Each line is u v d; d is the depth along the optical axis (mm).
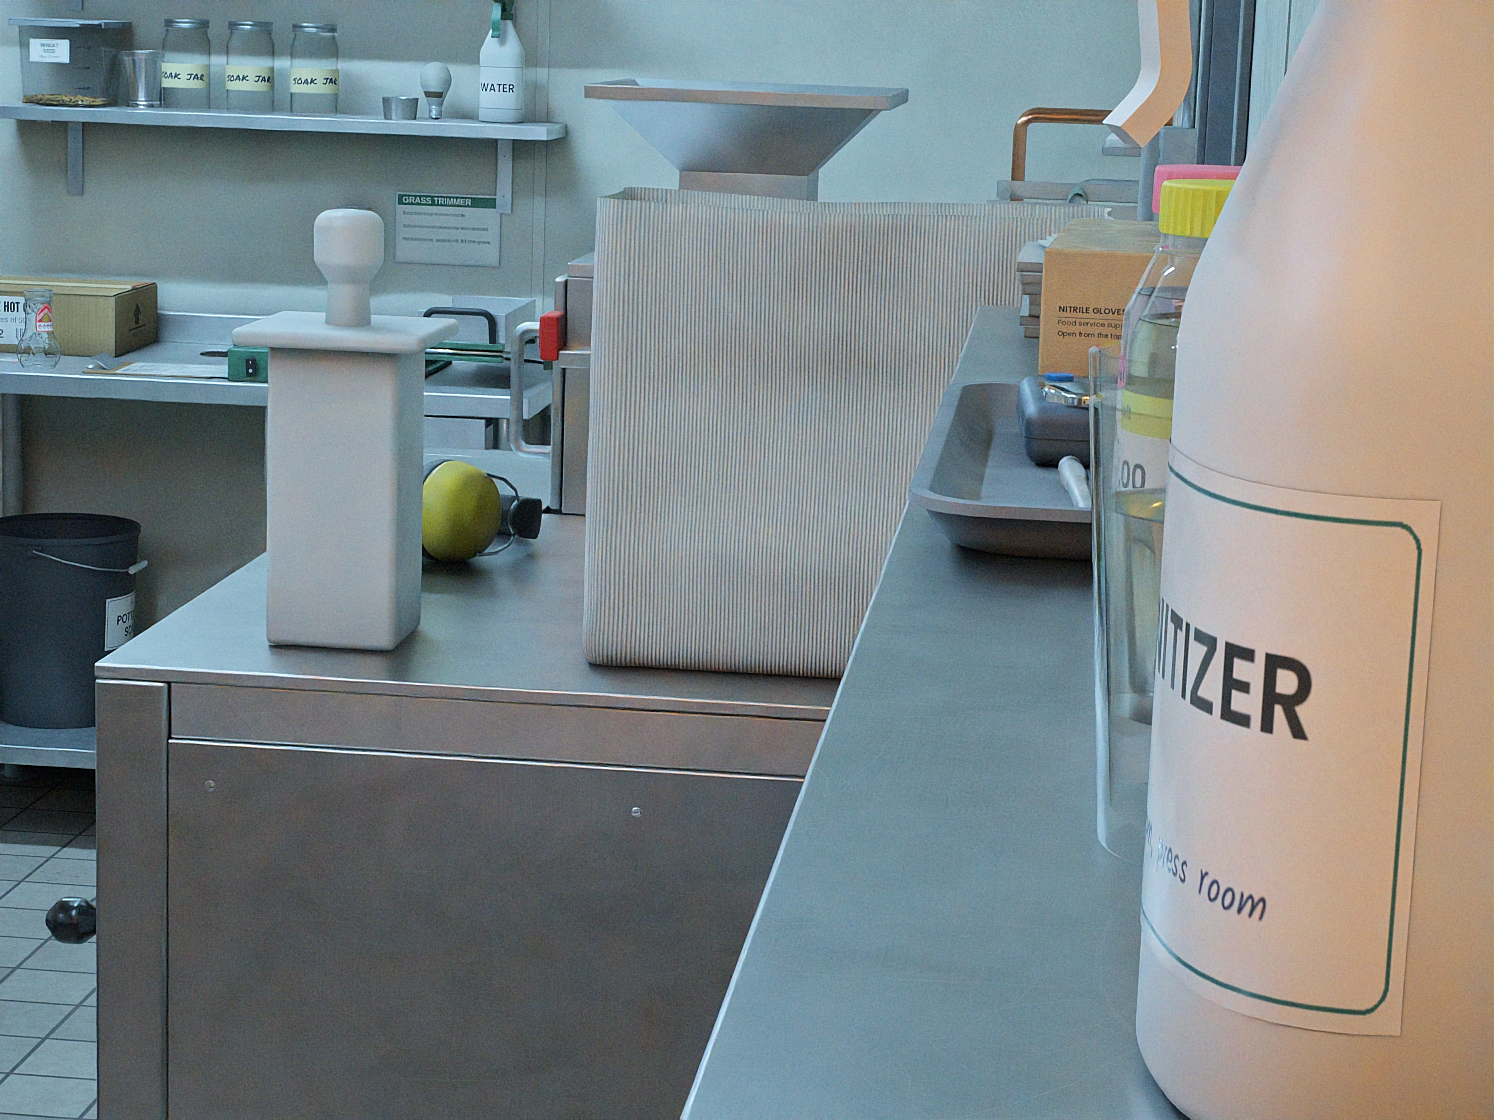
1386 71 472
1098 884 642
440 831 2039
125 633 5843
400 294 6002
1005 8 5777
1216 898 490
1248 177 497
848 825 682
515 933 2046
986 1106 510
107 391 5486
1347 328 463
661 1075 2052
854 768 733
